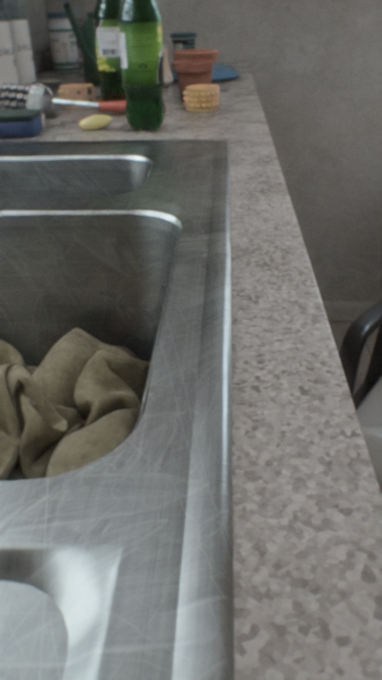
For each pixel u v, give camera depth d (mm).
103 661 179
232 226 524
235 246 481
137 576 205
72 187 784
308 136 1958
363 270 2181
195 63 1104
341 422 280
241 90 1293
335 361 326
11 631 195
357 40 1812
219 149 776
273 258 457
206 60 1155
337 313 2256
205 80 1138
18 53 1251
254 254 465
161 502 235
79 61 1779
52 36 1661
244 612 195
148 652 181
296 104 1911
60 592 206
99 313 611
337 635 187
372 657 180
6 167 778
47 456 454
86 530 223
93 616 193
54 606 203
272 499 238
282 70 1864
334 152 1979
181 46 1690
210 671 174
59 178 780
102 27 1036
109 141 836
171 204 577
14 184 787
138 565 209
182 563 209
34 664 185
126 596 198
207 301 388
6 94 1061
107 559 212
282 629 189
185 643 182
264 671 177
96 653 181
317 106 1911
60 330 622
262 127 919
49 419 475
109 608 194
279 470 252
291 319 370
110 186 781
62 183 783
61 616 199
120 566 209
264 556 214
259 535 222
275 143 1974
